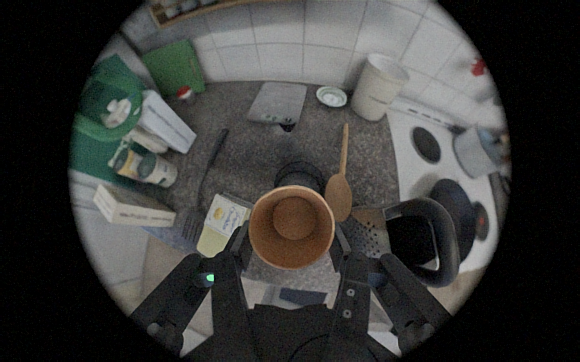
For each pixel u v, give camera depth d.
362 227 0.145
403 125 0.396
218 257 0.063
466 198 0.242
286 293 0.704
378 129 0.365
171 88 0.445
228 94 0.440
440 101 0.341
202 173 0.327
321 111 0.391
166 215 0.254
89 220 0.471
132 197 0.204
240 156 0.342
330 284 0.226
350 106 0.400
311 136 0.358
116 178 0.249
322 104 0.403
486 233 0.219
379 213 0.114
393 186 0.300
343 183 0.211
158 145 0.323
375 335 0.202
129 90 0.167
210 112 0.410
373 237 0.122
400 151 0.357
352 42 0.286
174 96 0.473
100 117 0.185
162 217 0.242
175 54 0.326
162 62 0.346
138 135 0.255
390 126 0.393
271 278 0.235
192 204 0.296
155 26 0.224
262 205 0.106
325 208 0.096
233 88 0.452
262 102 0.388
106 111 0.197
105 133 0.144
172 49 0.310
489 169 0.231
